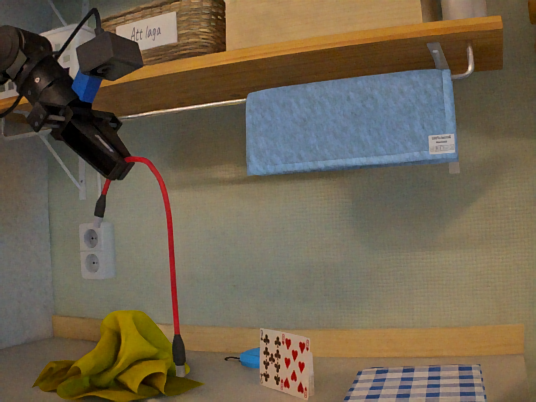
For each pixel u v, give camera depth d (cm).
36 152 122.4
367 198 101.5
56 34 100.1
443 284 96.4
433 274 97.0
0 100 100.8
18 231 115.2
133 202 117.5
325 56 83.5
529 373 90.4
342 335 99.8
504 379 76.5
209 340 108.3
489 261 93.9
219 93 104.2
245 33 85.8
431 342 94.6
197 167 112.8
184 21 90.9
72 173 123.5
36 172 122.1
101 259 114.6
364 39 77.7
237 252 109.1
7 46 61.4
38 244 120.9
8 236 112.2
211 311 110.5
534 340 90.5
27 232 117.9
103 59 57.7
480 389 63.0
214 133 111.8
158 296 114.6
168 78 90.5
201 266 111.6
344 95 80.5
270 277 106.7
